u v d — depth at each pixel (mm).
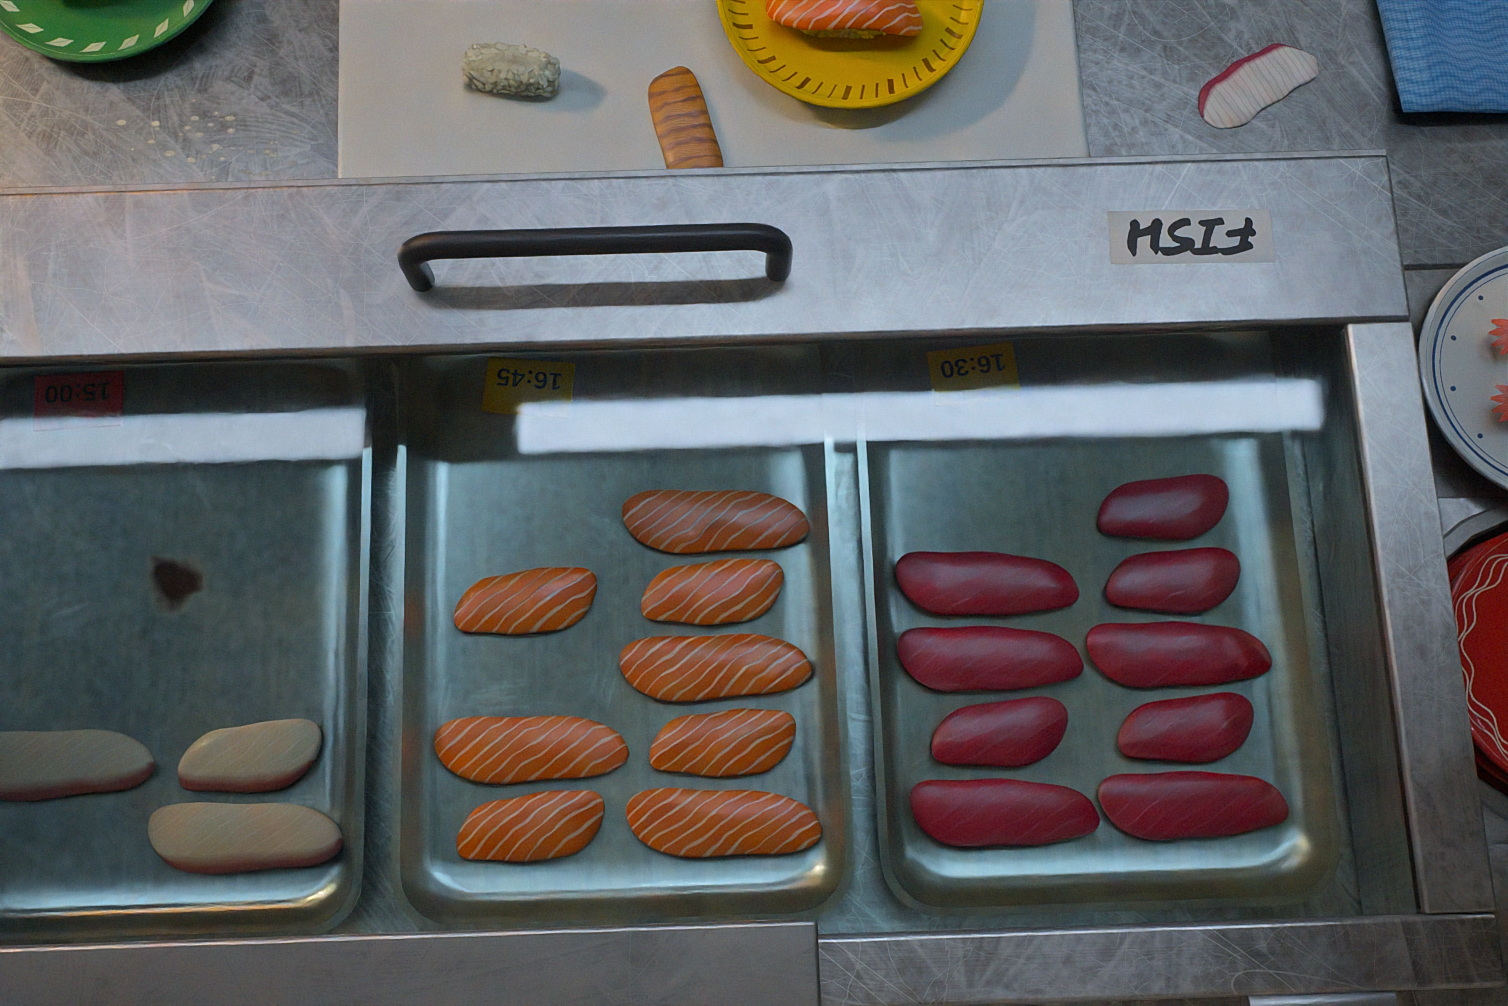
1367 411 658
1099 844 715
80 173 839
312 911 700
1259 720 729
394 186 678
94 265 668
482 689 729
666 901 703
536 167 826
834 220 676
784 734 720
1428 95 838
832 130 832
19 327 661
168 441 756
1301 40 864
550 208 676
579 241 626
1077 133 833
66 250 670
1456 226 838
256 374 765
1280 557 739
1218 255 673
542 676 731
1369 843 698
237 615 737
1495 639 774
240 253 670
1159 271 672
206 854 702
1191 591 734
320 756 721
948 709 729
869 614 721
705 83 838
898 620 738
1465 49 850
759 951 550
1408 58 846
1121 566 738
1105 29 864
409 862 699
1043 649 727
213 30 860
